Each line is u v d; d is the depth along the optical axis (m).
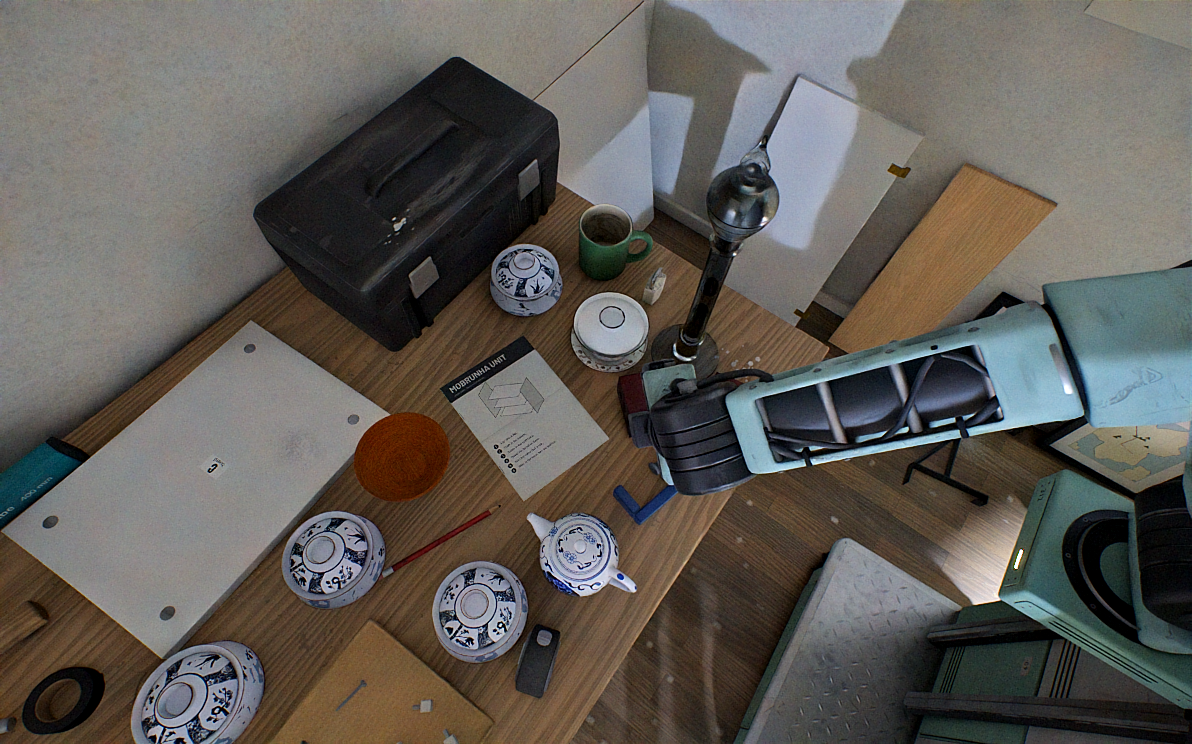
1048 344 0.374
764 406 0.462
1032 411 0.385
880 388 0.428
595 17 1.379
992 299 1.578
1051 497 0.772
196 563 0.799
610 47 1.480
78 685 0.741
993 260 1.453
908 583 1.422
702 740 1.416
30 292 0.764
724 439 0.476
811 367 0.480
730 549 1.597
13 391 0.818
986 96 1.263
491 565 0.775
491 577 0.759
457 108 0.934
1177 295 0.369
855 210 1.547
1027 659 1.089
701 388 0.504
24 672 0.763
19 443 0.865
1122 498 0.767
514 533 0.845
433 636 0.787
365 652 0.774
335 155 0.888
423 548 0.826
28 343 0.797
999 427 0.396
